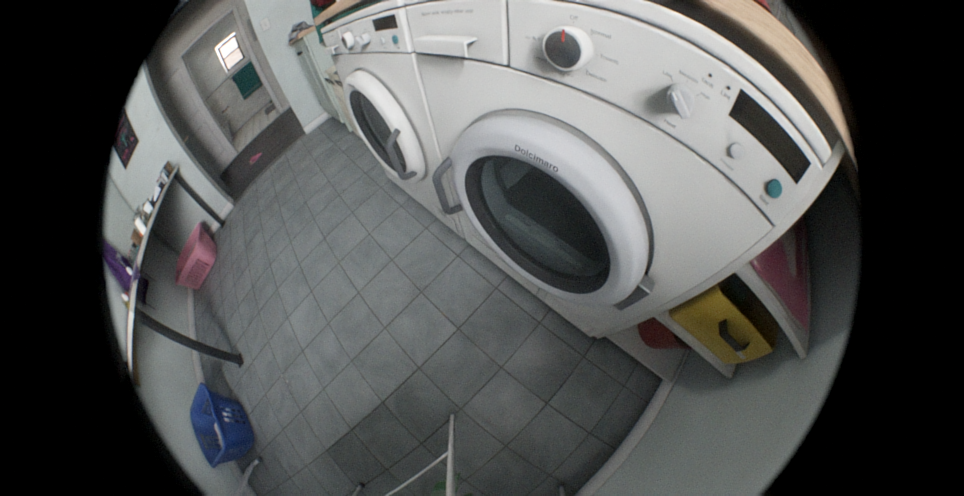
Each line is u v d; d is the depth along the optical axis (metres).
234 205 1.373
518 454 0.546
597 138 0.249
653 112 0.171
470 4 0.203
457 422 0.622
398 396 0.673
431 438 0.591
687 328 0.370
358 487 0.428
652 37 0.116
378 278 0.916
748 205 0.134
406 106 0.514
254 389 0.621
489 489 0.474
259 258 1.027
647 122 0.188
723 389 0.283
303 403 0.629
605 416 0.575
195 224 1.006
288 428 0.549
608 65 0.170
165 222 0.644
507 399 0.655
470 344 0.763
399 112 0.527
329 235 1.055
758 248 0.150
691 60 0.104
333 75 1.025
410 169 0.672
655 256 0.295
